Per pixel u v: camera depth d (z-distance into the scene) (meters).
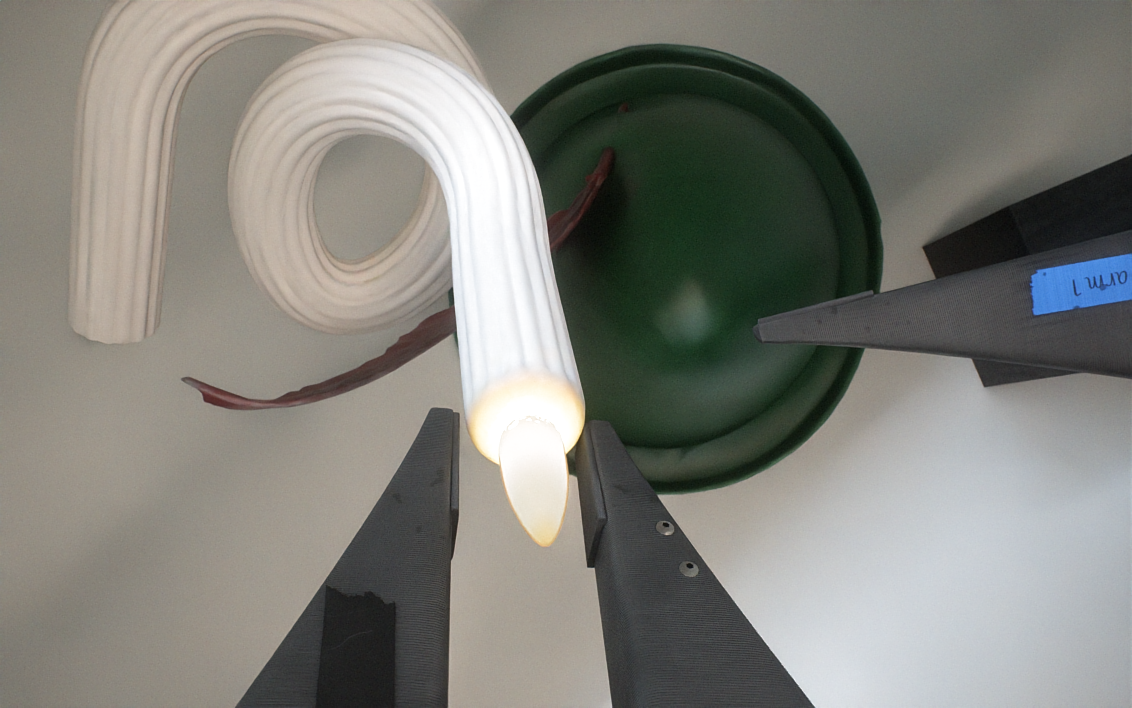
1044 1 0.543
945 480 0.510
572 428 0.151
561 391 0.148
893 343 0.188
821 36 0.530
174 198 0.491
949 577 0.505
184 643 0.469
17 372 0.476
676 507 0.496
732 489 0.500
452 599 0.482
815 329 0.192
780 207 0.407
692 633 0.119
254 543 0.477
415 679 0.106
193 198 0.492
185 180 0.492
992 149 0.531
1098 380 0.523
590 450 0.150
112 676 0.465
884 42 0.532
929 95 0.531
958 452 0.512
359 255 0.496
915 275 0.520
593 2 0.520
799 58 0.527
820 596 0.498
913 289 0.187
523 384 0.146
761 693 0.112
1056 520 0.513
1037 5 0.542
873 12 0.534
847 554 0.501
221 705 0.468
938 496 0.509
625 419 0.444
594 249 0.391
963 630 0.502
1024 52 0.539
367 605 0.114
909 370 0.514
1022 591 0.507
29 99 0.490
